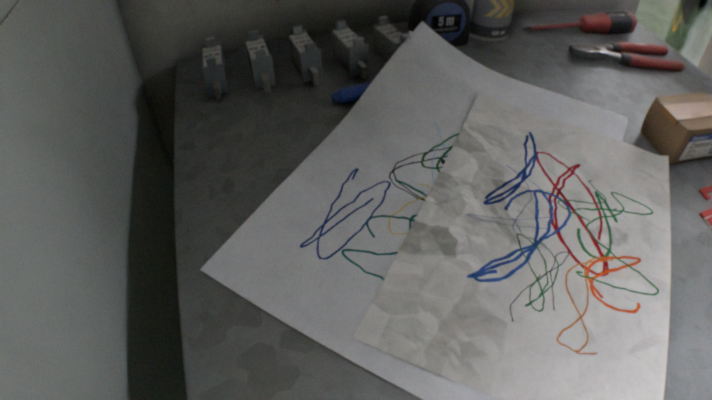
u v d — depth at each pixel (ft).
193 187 1.236
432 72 1.522
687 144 1.243
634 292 0.998
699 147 1.264
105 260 0.991
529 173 1.266
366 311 0.983
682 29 2.411
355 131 1.382
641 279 1.022
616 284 1.015
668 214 1.165
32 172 0.704
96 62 1.161
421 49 1.540
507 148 1.336
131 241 1.227
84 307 0.815
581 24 1.881
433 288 1.018
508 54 1.731
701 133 1.219
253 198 1.208
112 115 1.255
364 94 1.459
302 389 0.867
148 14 1.560
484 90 1.533
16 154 0.654
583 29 1.893
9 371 0.507
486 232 1.124
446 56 1.574
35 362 0.581
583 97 1.544
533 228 1.132
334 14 1.810
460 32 1.699
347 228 1.134
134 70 1.629
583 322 0.950
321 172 1.267
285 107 1.477
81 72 1.029
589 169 1.281
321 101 1.498
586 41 1.850
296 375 0.887
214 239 1.116
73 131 0.931
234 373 0.886
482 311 0.977
